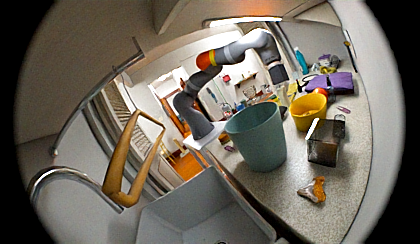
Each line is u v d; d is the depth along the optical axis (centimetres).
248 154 24.5
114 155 7.3
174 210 46.0
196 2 18.4
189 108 92.4
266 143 21.3
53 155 10.3
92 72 17.7
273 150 22.0
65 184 11.2
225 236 35.9
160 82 521.6
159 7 11.7
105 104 49.4
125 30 15.2
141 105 283.4
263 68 133.7
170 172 93.5
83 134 33.1
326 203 8.6
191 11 21.7
